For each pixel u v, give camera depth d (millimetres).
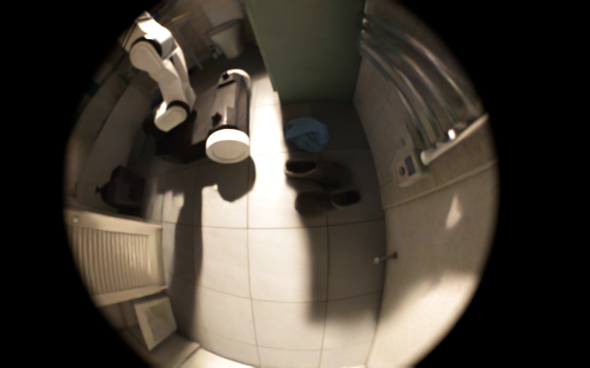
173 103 452
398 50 129
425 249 226
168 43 222
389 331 246
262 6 205
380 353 217
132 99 954
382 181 502
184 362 247
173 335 427
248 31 1052
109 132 732
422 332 110
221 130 529
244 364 371
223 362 347
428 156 170
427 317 124
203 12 619
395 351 155
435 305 119
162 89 368
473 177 89
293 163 615
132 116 1041
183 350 328
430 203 228
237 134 527
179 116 511
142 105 1165
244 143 550
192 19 657
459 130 80
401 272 318
